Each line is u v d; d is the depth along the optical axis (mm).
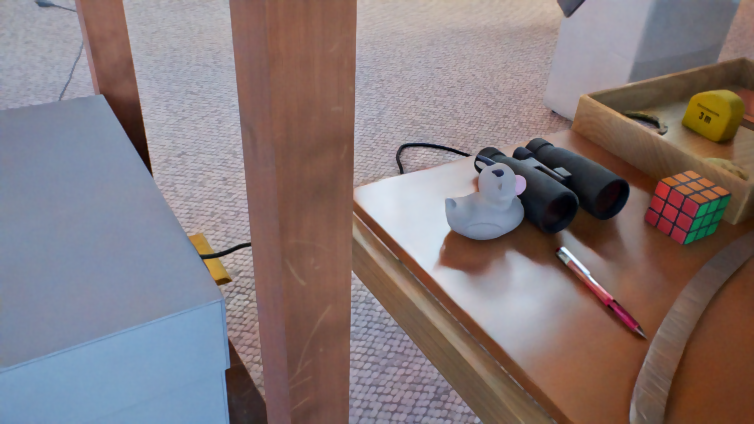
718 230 766
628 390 556
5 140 454
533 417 547
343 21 213
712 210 723
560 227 730
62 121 482
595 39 1354
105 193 410
